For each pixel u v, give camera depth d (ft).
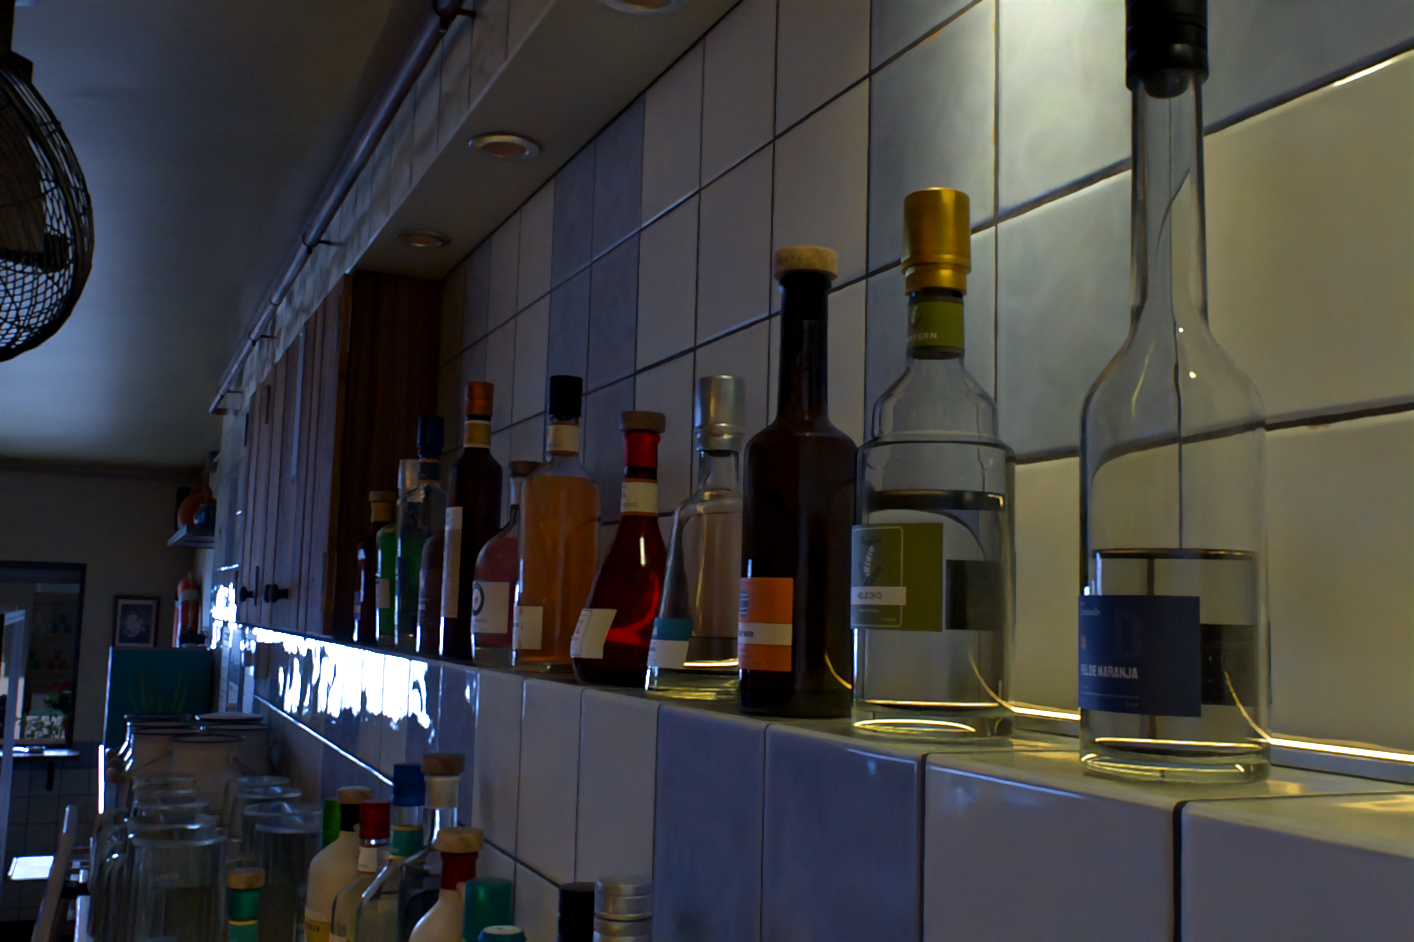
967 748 1.972
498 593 4.334
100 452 22.341
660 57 4.255
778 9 3.618
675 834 2.654
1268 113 2.023
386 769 5.270
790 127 3.501
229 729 7.985
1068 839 1.595
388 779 5.221
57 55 5.989
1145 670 1.600
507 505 5.729
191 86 6.305
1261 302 2.009
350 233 7.121
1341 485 1.855
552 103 4.667
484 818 3.929
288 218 8.424
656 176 4.374
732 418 3.048
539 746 3.497
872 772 2.004
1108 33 2.372
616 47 4.189
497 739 3.863
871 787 2.003
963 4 2.800
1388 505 1.785
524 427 5.576
